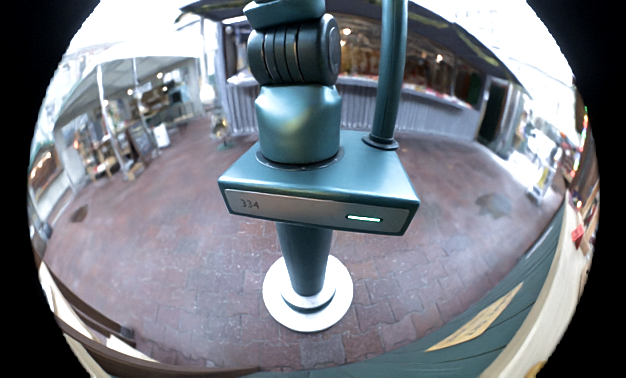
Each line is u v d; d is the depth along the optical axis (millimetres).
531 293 86
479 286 714
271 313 701
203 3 753
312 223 264
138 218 1173
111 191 1537
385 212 226
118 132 2048
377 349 576
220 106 2041
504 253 851
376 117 325
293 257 479
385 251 1041
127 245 906
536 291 72
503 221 1147
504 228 1070
